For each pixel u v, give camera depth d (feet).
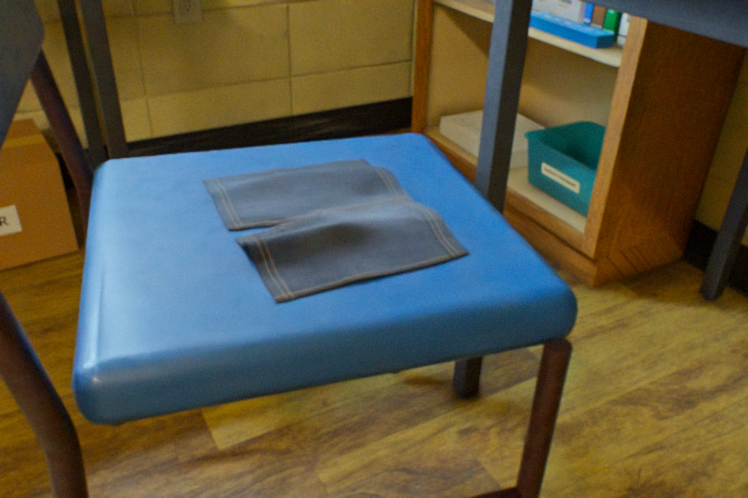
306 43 6.352
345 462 3.426
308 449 3.491
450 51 6.083
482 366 4.070
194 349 1.833
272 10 6.050
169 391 1.805
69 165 2.848
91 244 2.298
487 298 2.064
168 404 1.826
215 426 3.610
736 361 4.172
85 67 5.262
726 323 4.498
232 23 5.934
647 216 4.710
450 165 2.897
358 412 3.722
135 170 2.756
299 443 3.524
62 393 3.792
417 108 6.156
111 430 3.569
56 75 5.454
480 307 2.038
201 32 5.842
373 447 3.514
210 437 3.544
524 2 2.728
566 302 2.103
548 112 6.070
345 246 2.246
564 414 3.750
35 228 4.820
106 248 2.245
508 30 2.761
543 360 2.153
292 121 6.648
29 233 4.813
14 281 4.700
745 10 1.897
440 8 5.826
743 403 3.863
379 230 2.292
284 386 1.920
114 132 4.325
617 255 4.757
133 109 5.870
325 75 6.602
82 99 5.360
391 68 6.925
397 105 7.157
